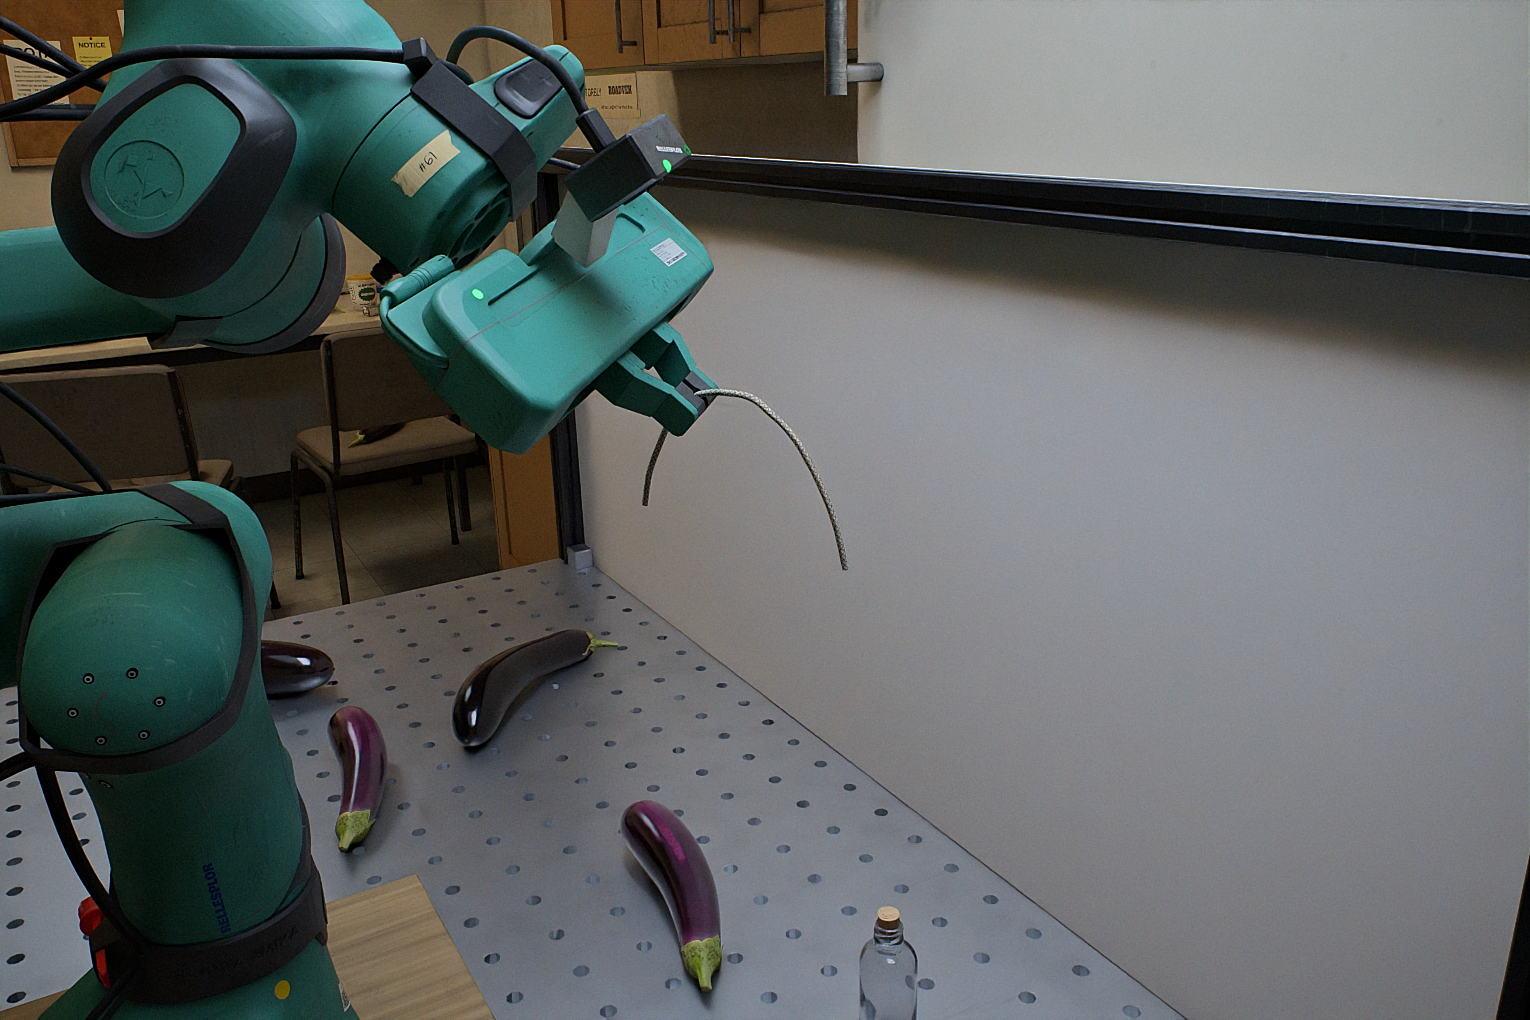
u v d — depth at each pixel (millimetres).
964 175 849
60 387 2688
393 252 566
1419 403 624
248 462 4333
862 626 1127
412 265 571
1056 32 964
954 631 1005
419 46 545
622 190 532
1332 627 693
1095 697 873
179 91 523
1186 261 734
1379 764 683
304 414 4387
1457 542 620
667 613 1515
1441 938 669
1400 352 628
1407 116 732
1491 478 599
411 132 545
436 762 1210
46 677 589
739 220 1185
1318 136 784
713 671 1387
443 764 1209
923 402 985
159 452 2808
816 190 1008
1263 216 656
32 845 1090
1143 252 761
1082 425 835
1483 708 625
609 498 1612
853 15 1916
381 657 1443
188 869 703
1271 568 722
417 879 1006
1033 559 904
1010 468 907
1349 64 757
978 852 1033
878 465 1056
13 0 3633
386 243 564
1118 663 847
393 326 508
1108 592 843
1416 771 664
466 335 508
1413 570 644
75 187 520
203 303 558
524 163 567
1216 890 807
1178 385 757
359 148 544
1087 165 961
